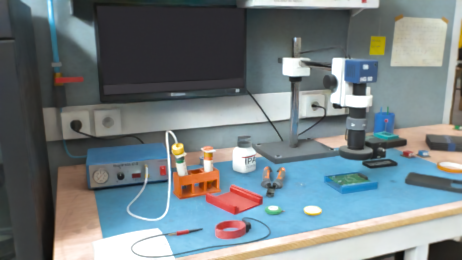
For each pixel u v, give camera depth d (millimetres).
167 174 1248
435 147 1575
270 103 1644
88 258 845
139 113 1464
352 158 1177
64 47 1342
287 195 1156
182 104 1514
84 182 1268
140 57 1337
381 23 1766
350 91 1211
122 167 1203
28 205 833
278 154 1446
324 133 1783
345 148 1214
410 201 1111
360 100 1147
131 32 1310
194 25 1377
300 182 1253
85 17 1345
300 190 1191
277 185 1192
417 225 1041
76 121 1343
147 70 1354
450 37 1921
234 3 1515
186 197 1137
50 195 1311
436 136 1657
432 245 1431
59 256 853
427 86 1935
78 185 1244
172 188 1211
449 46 1931
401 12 1791
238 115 1605
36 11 1291
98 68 1299
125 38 1307
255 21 1559
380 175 1310
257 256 880
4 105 779
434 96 1965
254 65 1596
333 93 1245
